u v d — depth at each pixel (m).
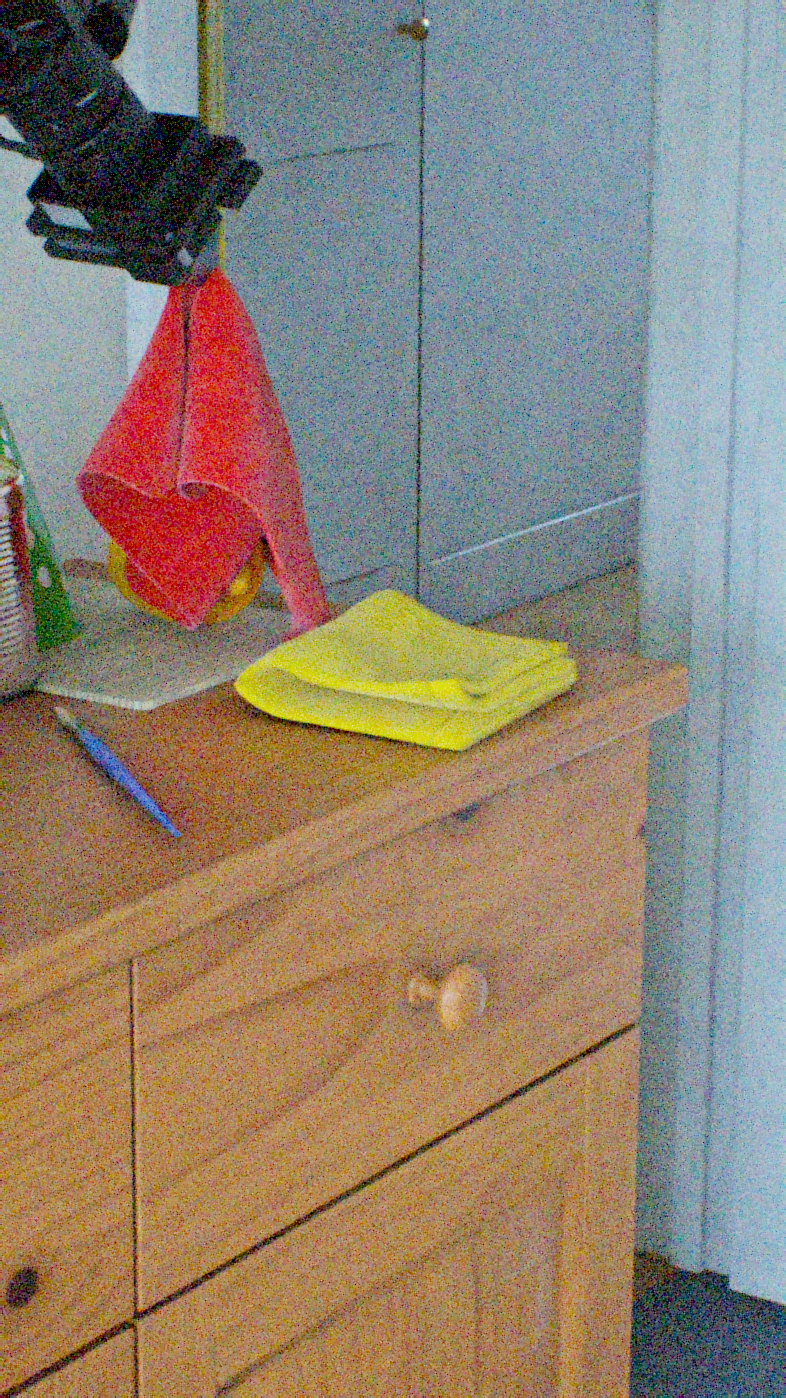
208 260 1.693
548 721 1.662
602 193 5.354
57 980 1.358
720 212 2.745
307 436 4.759
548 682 1.684
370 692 1.627
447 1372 1.708
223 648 1.773
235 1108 1.508
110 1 1.611
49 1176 1.401
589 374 5.410
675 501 2.844
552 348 5.302
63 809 1.516
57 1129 1.400
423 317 4.962
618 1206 1.833
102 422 2.030
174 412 1.687
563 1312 1.815
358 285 4.805
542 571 5.367
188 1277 1.498
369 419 4.883
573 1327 1.818
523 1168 1.738
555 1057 1.747
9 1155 1.376
